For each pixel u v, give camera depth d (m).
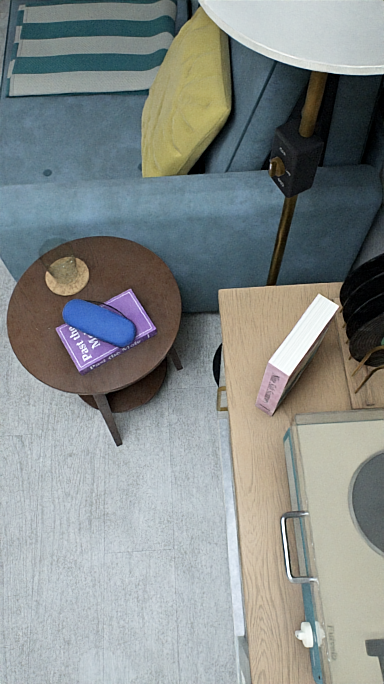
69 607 1.416
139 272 1.181
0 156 1.488
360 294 0.706
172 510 1.507
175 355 1.544
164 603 1.415
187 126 1.183
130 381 1.081
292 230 1.275
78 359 1.074
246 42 0.501
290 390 0.783
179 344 1.708
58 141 1.505
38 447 1.586
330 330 0.820
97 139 1.504
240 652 1.197
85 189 1.205
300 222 1.247
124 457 1.569
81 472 1.555
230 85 1.162
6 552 1.473
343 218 1.243
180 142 1.216
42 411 1.630
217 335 1.717
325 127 1.171
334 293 0.845
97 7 1.677
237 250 1.341
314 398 0.778
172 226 1.233
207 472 1.547
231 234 1.276
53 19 1.668
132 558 1.460
